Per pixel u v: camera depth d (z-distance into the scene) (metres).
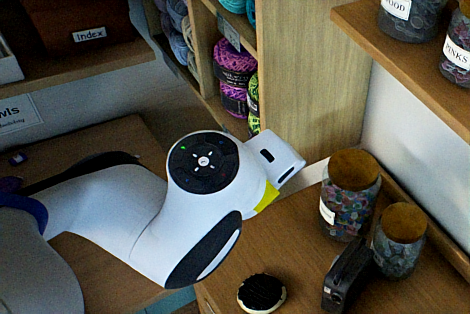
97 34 0.965
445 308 0.961
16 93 0.892
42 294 0.336
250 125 1.023
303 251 0.983
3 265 0.332
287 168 0.679
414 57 0.698
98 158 0.542
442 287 0.990
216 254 0.554
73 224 0.522
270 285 0.908
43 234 0.465
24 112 1.199
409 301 0.956
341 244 1.010
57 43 0.932
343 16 0.731
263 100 0.871
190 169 0.512
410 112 0.968
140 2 1.208
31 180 1.187
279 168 0.675
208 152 0.523
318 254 0.985
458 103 0.650
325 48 0.883
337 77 0.955
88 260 1.087
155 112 1.441
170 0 1.088
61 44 0.937
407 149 1.025
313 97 0.948
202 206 0.521
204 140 0.526
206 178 0.513
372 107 1.061
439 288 0.987
